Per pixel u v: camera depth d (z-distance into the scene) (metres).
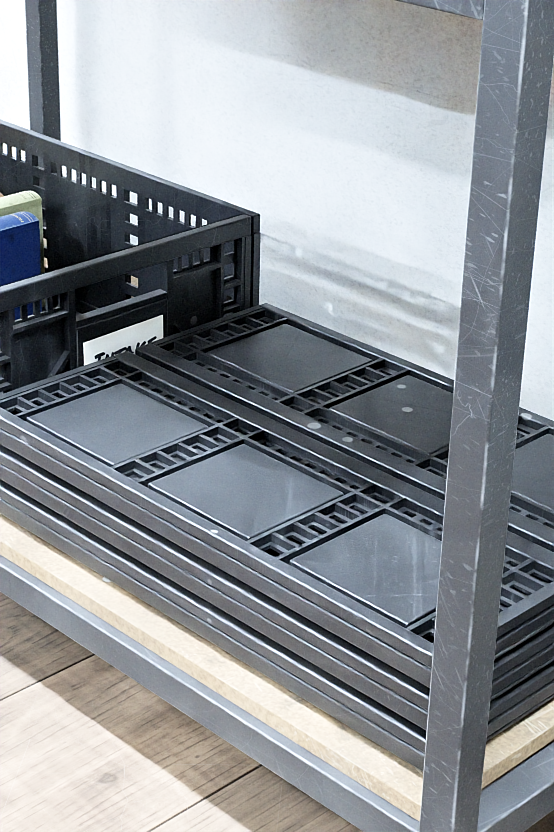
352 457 1.417
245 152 2.005
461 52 1.725
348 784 1.222
